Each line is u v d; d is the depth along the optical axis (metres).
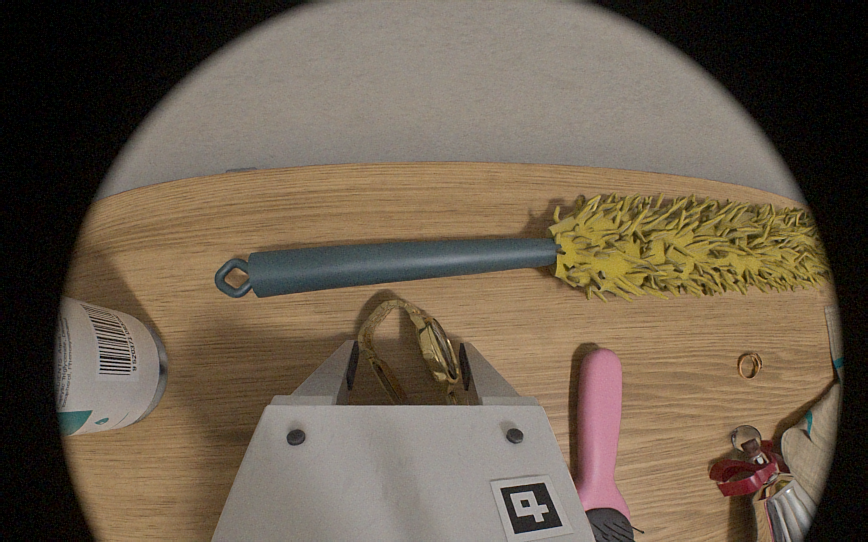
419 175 0.222
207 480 0.198
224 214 0.206
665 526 0.233
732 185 0.256
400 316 0.217
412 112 0.200
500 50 0.157
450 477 0.107
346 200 0.216
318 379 0.162
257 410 0.203
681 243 0.203
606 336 0.233
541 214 0.231
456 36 0.147
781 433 0.250
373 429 0.120
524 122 0.215
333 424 0.120
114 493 0.189
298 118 0.193
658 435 0.235
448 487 0.104
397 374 0.215
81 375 0.126
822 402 0.248
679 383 0.239
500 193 0.229
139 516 0.190
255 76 0.155
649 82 0.175
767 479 0.218
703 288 0.224
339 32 0.138
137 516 0.190
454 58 0.161
